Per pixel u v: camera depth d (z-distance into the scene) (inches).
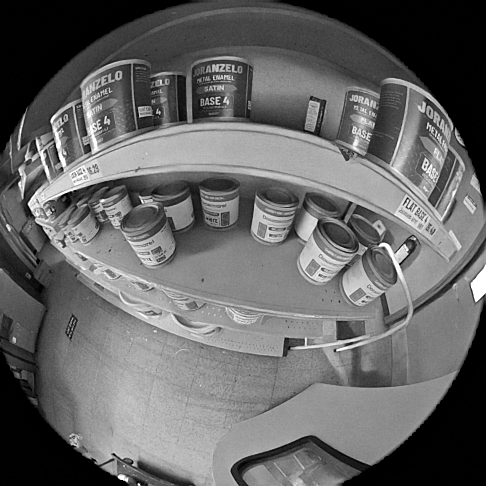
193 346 37.45
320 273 10.88
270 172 3.26
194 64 3.24
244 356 36.32
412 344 17.85
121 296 26.74
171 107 6.09
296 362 34.34
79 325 32.32
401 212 2.65
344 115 4.71
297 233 15.39
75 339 27.70
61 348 21.31
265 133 2.63
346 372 28.87
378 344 32.34
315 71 5.25
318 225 10.31
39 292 30.43
